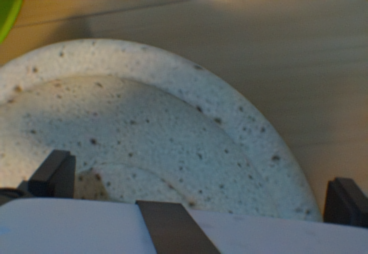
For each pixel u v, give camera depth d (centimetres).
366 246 15.1
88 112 23.7
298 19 26.4
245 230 15.0
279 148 20.8
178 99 21.7
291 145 27.2
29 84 23.0
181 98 21.5
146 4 28.2
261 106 27.3
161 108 22.5
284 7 26.5
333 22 26.0
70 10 29.3
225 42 27.4
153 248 13.2
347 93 26.2
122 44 21.9
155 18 28.2
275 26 26.7
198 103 21.3
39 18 29.8
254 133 20.8
